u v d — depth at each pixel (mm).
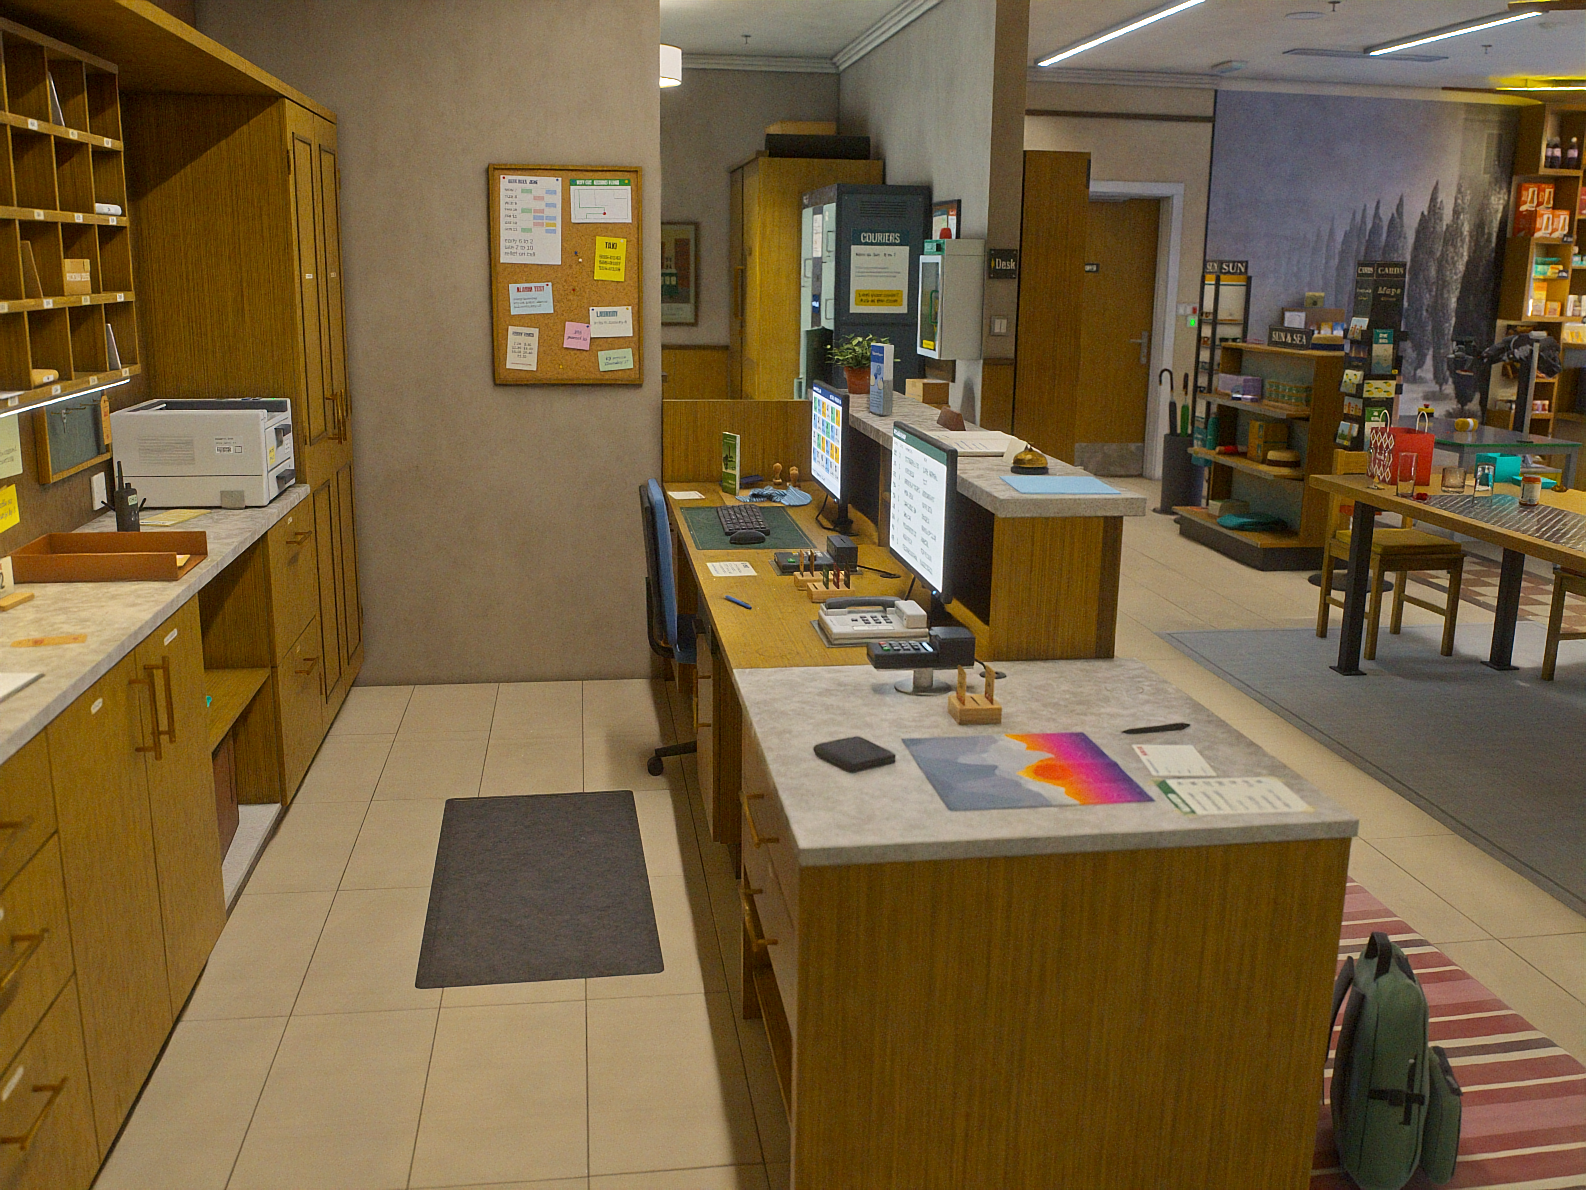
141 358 3992
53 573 2872
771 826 2447
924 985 2064
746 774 2819
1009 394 6447
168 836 2726
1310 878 2122
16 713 2056
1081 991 2106
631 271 5053
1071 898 2067
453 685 5296
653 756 4428
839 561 3725
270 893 3539
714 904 3525
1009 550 2881
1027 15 6087
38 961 2057
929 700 2661
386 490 5112
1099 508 2890
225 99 3920
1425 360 10815
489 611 5269
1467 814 4157
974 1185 2156
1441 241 10616
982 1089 2119
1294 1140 2229
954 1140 2132
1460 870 3774
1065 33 8372
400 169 4871
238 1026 2918
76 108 2808
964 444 3569
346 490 4894
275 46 4721
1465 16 7444
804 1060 2062
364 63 4776
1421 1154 2435
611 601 5330
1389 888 3660
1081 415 10664
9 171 2430
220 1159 2482
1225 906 2110
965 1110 2123
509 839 3885
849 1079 2081
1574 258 10519
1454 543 5782
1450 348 10824
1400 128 10367
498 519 5196
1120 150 10096
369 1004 3019
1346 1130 2433
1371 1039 2361
